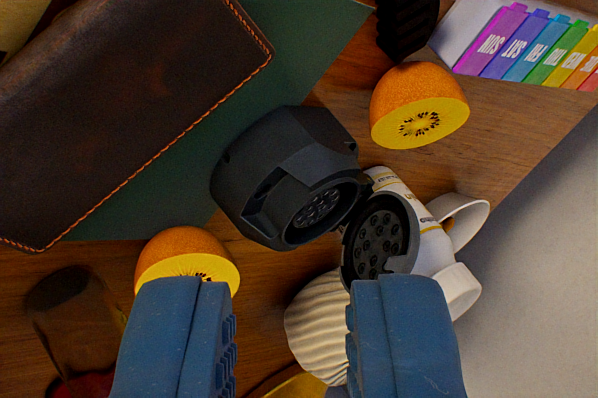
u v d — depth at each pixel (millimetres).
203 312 108
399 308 107
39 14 329
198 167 461
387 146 508
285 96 459
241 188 457
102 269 482
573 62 574
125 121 378
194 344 102
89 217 438
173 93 383
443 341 102
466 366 1015
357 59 475
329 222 498
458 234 732
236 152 458
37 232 403
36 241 408
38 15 329
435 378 95
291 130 455
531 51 527
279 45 424
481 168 694
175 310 107
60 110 348
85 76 341
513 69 531
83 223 439
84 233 445
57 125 354
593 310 938
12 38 330
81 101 351
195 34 361
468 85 574
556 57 553
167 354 99
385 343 101
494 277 999
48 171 373
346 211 494
